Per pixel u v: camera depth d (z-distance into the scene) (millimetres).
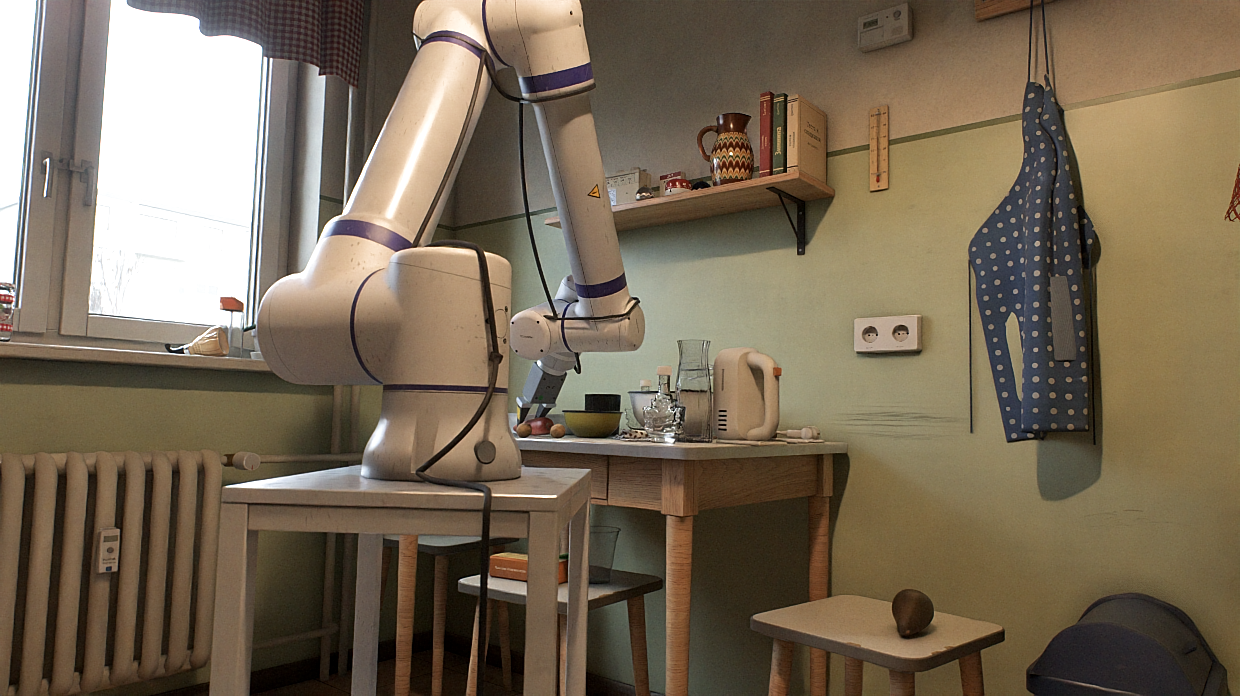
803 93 2047
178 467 2024
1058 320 1546
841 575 1889
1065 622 1593
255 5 2222
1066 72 1666
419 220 1178
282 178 2552
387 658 2611
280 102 2554
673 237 2272
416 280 986
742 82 2165
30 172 2042
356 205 1157
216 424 2231
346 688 2337
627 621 2272
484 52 1326
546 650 810
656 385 2270
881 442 1853
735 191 1943
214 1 2198
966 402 1742
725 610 2077
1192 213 1512
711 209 2116
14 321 2000
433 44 1313
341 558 2511
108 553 1837
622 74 2438
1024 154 1658
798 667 1940
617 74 2451
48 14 2076
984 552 1697
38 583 1755
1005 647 1658
